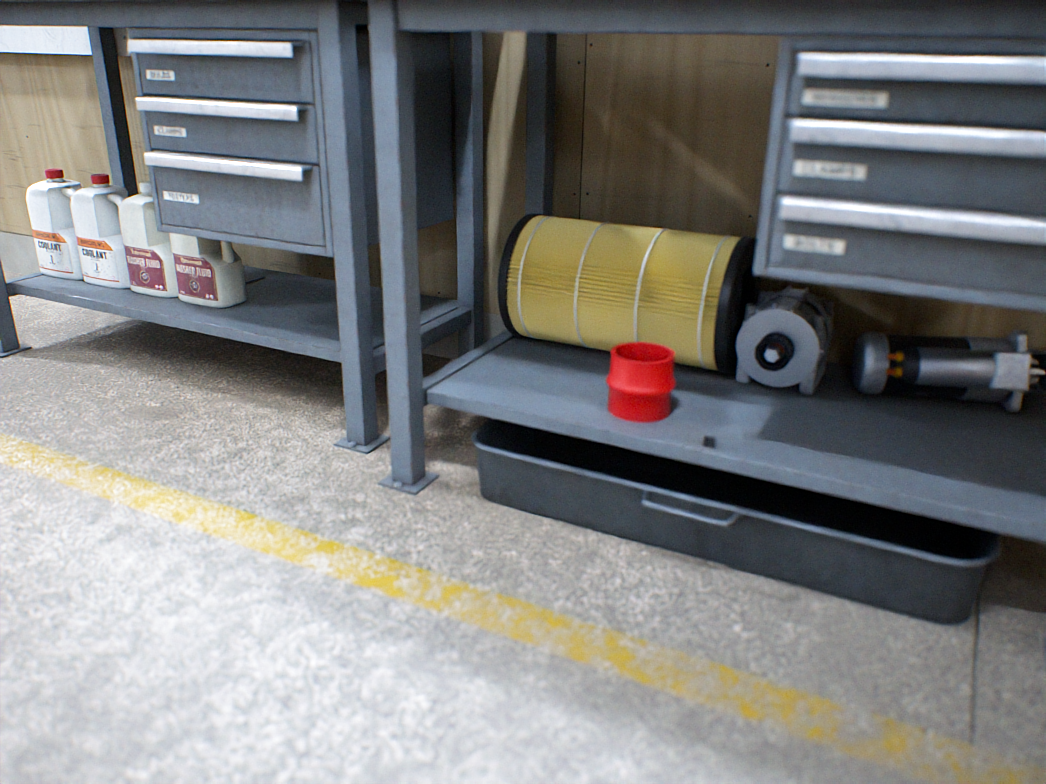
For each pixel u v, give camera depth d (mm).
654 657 1264
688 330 1709
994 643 1303
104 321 2685
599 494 1544
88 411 2052
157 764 1069
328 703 1170
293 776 1054
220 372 2297
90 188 2283
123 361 2364
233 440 1917
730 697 1189
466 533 1572
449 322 2122
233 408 2079
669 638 1305
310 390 2189
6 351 2408
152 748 1093
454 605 1373
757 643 1297
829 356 1930
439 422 2019
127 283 2332
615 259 1755
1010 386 1542
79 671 1222
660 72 1892
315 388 2202
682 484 1748
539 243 1839
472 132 2040
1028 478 1389
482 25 1339
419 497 1692
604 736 1121
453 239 2280
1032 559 1516
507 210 2178
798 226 1219
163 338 2544
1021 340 1613
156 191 1921
